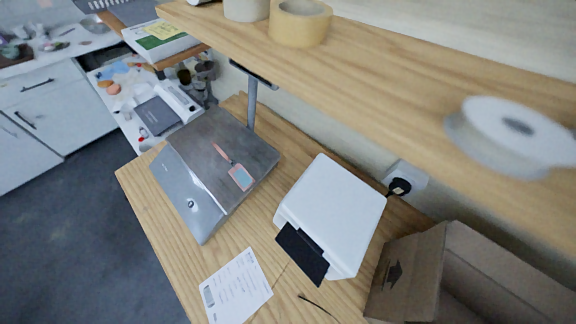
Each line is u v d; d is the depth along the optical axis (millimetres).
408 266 379
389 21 364
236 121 680
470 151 176
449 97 231
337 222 410
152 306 1018
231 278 462
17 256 1164
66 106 1379
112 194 1424
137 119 998
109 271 1117
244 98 856
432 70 271
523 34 265
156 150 712
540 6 245
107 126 1684
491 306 382
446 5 302
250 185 516
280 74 265
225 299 437
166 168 595
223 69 908
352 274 353
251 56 296
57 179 1503
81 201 1388
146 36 653
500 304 366
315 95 238
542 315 322
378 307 388
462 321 412
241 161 570
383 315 364
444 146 182
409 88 243
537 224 145
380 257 487
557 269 368
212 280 459
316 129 655
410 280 354
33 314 996
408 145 186
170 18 427
